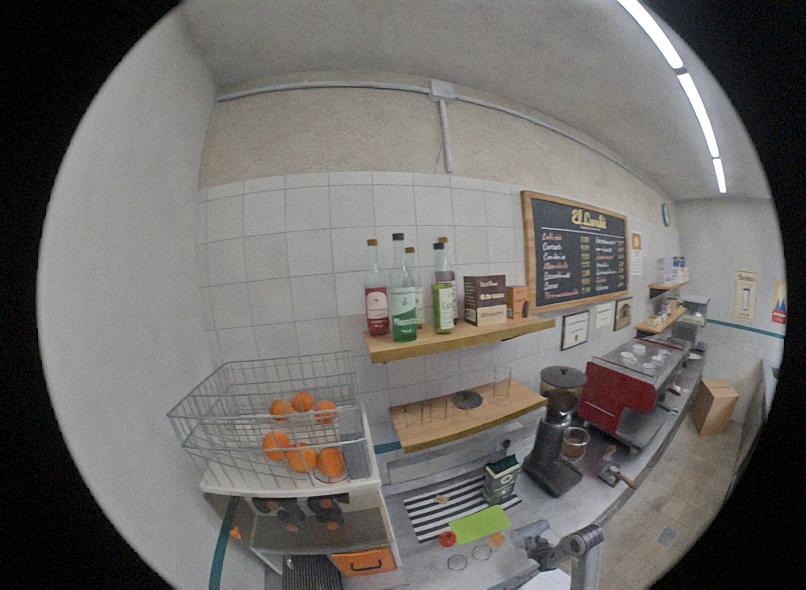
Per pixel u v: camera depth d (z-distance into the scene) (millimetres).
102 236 188
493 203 884
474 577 429
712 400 981
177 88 284
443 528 681
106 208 185
